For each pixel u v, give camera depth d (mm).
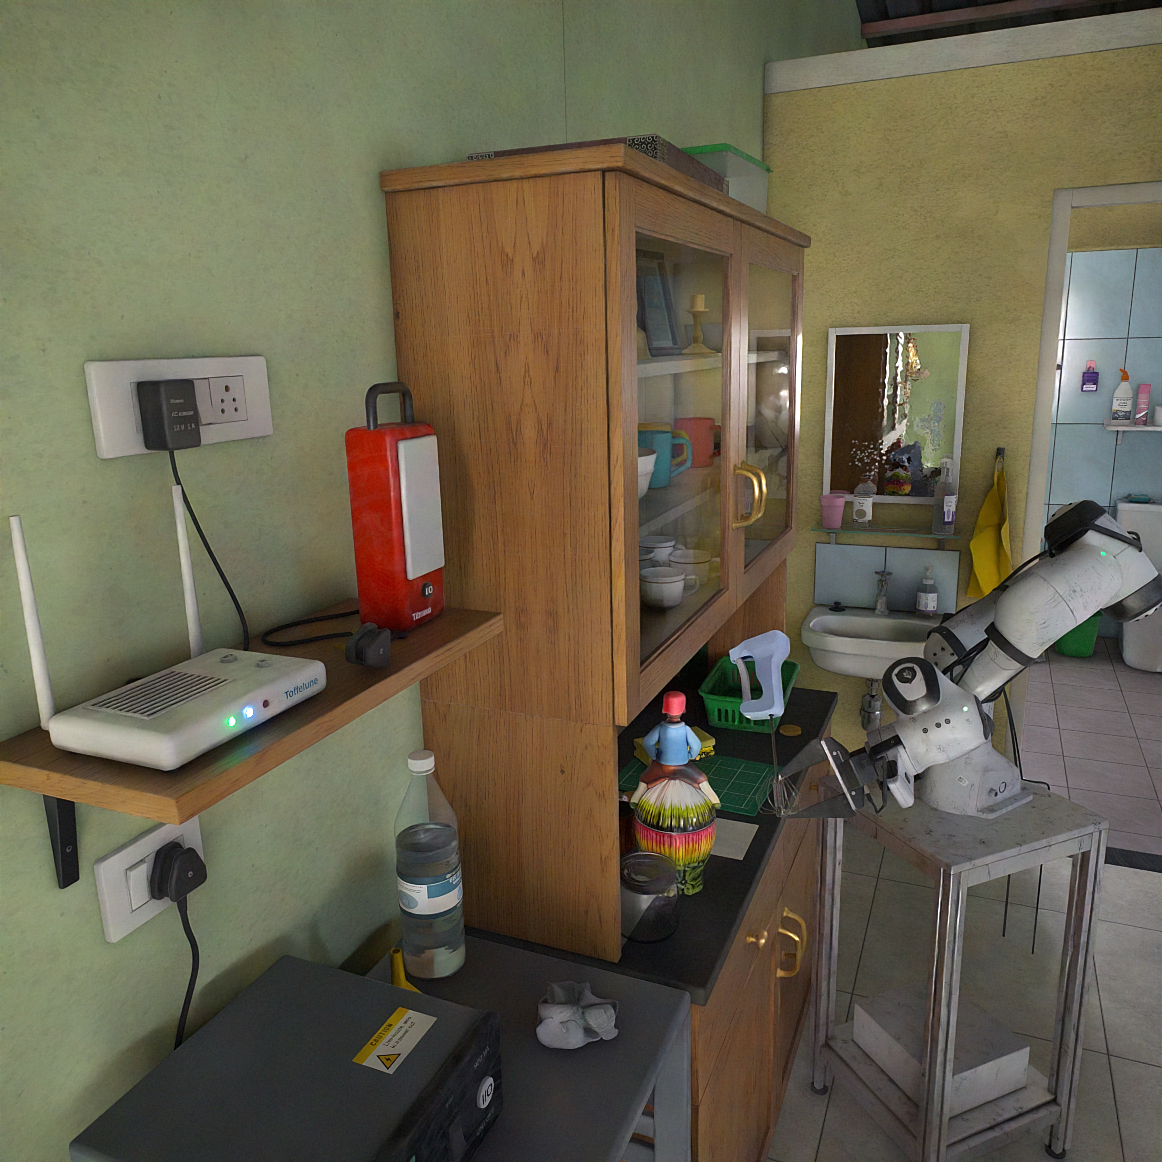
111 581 869
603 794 1283
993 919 2817
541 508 1221
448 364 1227
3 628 776
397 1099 843
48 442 801
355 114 1143
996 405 2912
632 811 1646
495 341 1192
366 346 1195
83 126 810
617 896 1320
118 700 765
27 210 769
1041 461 2912
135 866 904
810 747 1546
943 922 1714
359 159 1156
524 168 1113
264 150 1008
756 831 1686
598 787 1284
